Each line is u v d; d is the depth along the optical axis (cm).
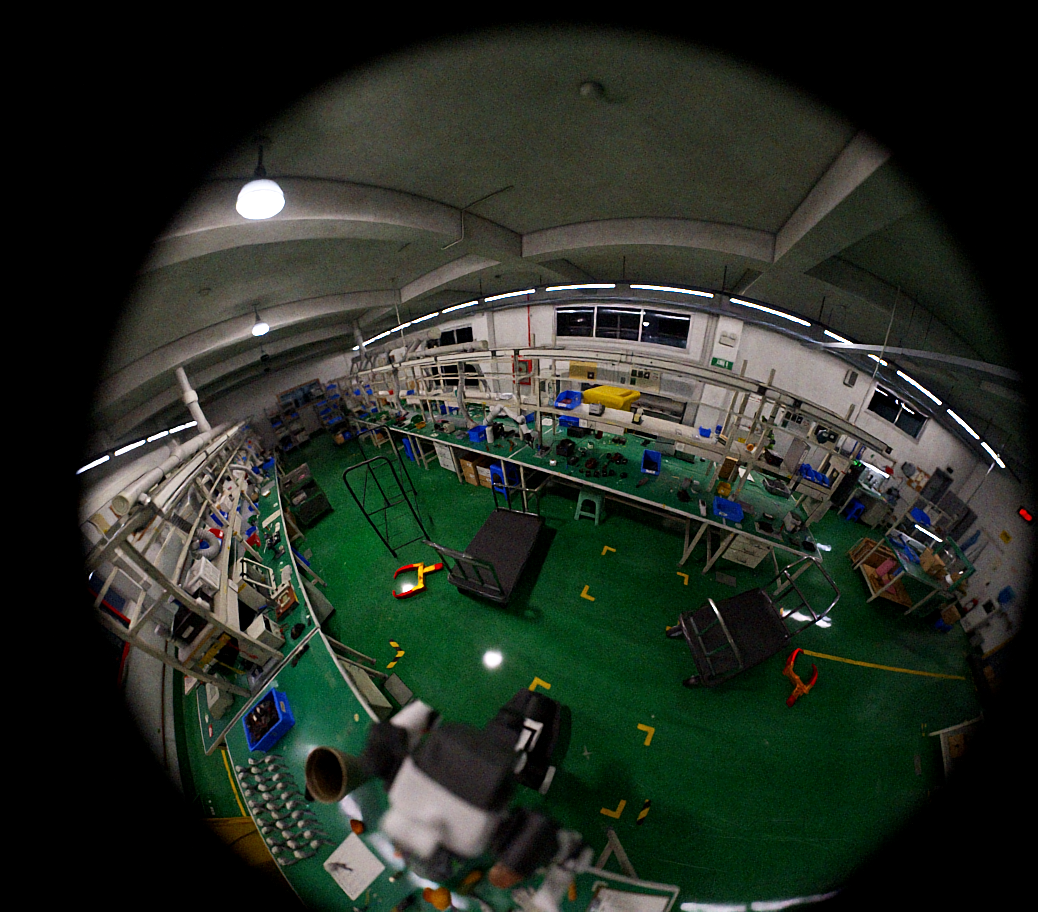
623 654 163.1
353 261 121.5
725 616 155.4
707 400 380.1
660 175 58.5
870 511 246.5
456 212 98.1
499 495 327.9
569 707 130.4
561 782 86.5
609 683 144.6
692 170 46.2
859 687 79.1
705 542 259.9
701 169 43.0
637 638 173.6
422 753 28.2
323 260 91.8
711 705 120.0
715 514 184.0
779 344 263.5
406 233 87.4
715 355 324.4
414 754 29.4
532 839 17.0
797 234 48.5
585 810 70.0
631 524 286.0
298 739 36.0
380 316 329.9
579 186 82.3
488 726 55.4
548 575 226.1
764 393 114.8
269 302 96.6
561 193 91.6
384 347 372.6
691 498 203.1
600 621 187.7
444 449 316.8
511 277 327.8
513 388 606.0
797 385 282.9
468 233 119.5
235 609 48.1
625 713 125.2
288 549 128.7
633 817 63.1
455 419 371.6
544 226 146.6
